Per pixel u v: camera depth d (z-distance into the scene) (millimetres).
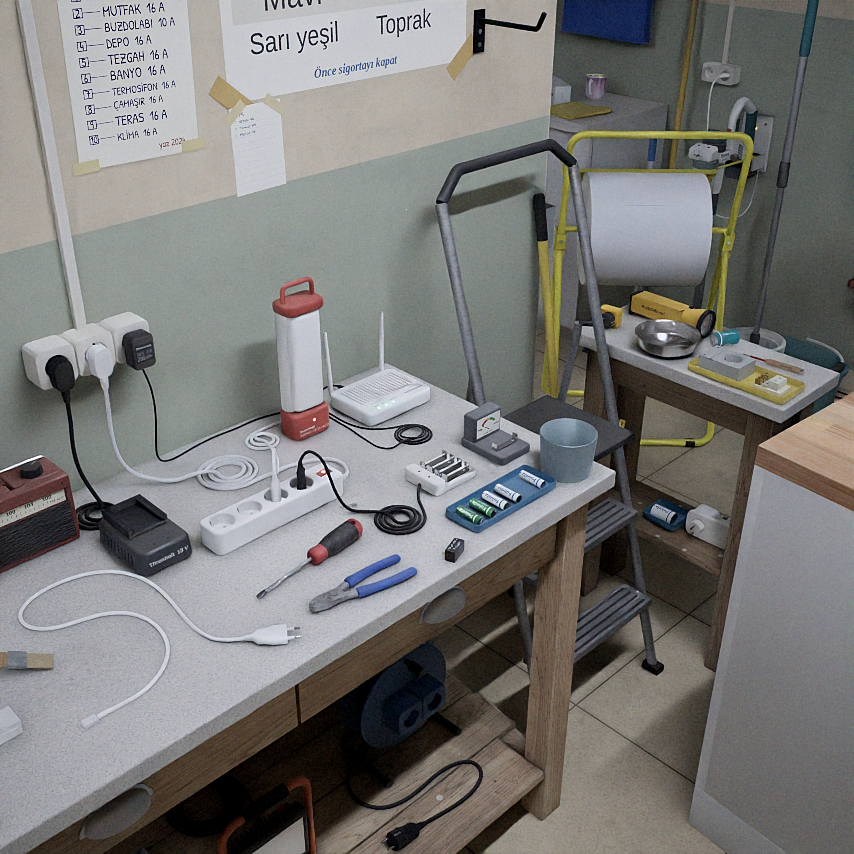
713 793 2126
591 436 1824
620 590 2546
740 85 3831
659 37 4000
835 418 1839
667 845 2171
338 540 1611
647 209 3190
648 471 3435
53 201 1559
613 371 2535
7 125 1480
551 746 2120
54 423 1706
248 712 1368
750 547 1842
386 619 1510
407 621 1634
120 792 1254
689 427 3689
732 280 4139
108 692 1361
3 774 1243
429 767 2155
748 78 3800
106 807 1304
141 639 1450
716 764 2091
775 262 3977
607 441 2299
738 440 3611
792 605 1812
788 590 1808
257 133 1780
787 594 1812
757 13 3692
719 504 3268
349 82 1881
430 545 1643
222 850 1749
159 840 1999
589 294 2335
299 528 1681
